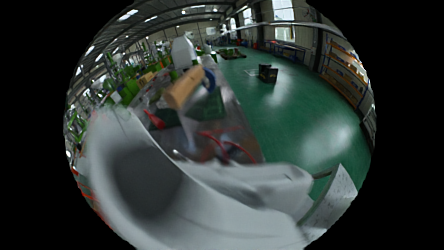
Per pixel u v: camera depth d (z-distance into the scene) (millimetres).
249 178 90
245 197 62
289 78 2022
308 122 1106
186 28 12071
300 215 285
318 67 2268
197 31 12774
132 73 4826
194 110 260
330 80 1706
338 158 614
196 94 261
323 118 1080
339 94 1409
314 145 872
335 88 1622
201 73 246
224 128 272
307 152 850
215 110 321
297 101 1421
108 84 3314
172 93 151
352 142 591
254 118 1318
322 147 814
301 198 51
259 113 1364
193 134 263
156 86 626
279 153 941
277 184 58
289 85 1788
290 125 1141
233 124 276
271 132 1132
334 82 1552
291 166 102
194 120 264
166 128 307
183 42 703
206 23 11875
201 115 306
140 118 383
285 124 1167
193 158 226
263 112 1365
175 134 284
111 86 3586
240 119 284
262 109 1407
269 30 3793
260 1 1912
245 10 4040
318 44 1459
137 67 5482
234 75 2340
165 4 2416
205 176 94
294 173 82
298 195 51
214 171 107
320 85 1743
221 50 5084
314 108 1252
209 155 227
